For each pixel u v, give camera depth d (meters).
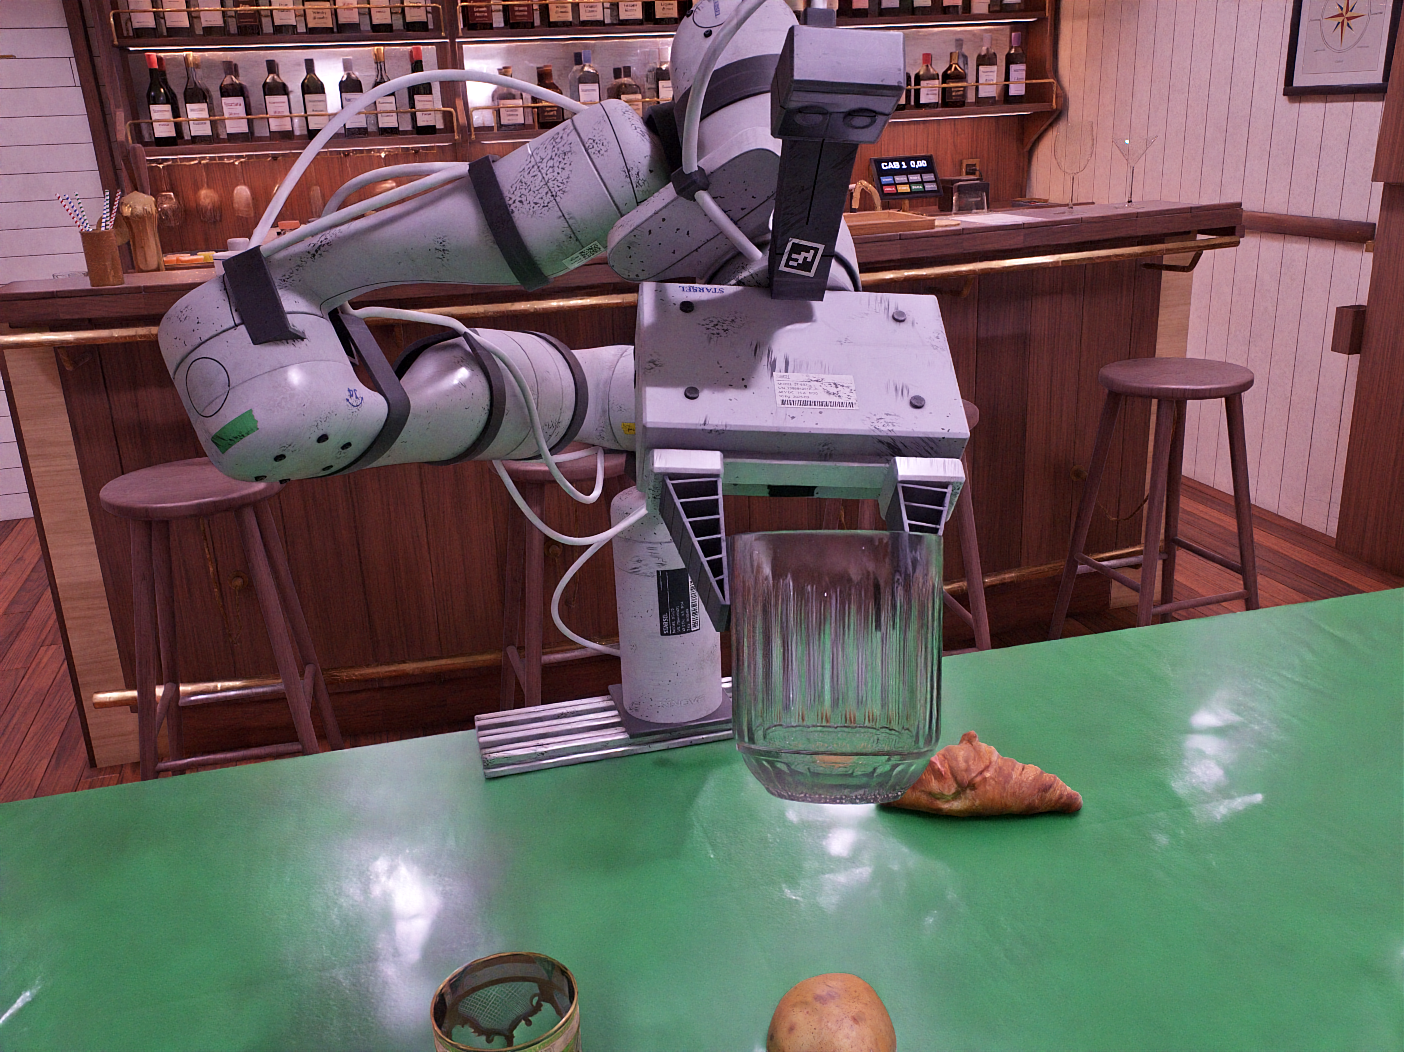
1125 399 3.309
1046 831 0.985
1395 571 3.651
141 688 2.323
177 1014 0.830
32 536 4.574
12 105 4.465
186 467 2.447
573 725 1.144
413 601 2.902
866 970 0.839
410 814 1.051
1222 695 1.189
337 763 1.139
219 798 1.090
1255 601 2.925
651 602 1.091
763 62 0.615
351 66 4.470
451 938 0.891
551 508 2.898
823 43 0.445
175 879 0.977
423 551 2.869
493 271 0.683
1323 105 3.795
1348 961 0.829
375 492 2.807
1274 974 0.820
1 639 3.661
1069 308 3.156
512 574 2.628
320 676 2.679
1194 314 4.487
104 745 2.889
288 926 0.913
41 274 4.657
